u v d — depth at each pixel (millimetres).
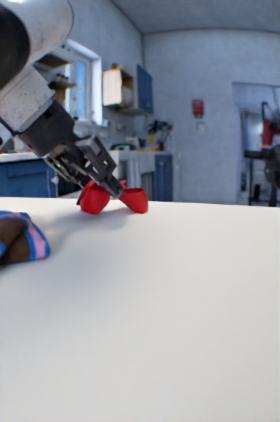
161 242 257
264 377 74
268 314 120
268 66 3126
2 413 57
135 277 183
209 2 2422
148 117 4148
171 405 70
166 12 2903
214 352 98
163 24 3349
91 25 2211
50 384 80
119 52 2978
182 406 69
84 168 336
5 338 106
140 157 2148
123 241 264
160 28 3517
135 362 97
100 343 111
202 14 2840
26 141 297
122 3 2627
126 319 131
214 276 176
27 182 963
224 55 3375
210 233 278
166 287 166
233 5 2358
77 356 100
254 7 2242
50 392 75
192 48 3542
